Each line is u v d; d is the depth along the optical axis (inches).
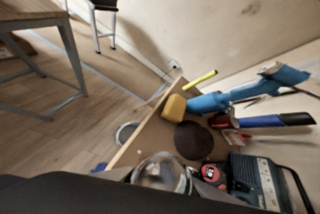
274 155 15.70
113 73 43.74
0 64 25.88
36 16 8.88
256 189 11.02
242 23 30.12
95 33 35.30
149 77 55.70
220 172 9.88
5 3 7.66
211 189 2.41
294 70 6.91
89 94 34.73
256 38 31.80
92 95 35.14
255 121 16.67
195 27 35.04
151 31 41.45
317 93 7.34
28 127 24.03
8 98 24.21
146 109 45.44
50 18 9.85
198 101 12.86
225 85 42.24
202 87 57.16
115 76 43.66
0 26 7.73
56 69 32.40
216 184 9.18
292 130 16.50
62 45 36.66
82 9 43.52
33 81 28.05
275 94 8.56
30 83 27.53
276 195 9.86
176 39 40.58
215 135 16.41
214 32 34.32
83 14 45.30
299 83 7.11
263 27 29.28
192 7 31.09
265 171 11.71
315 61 20.15
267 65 7.66
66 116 28.81
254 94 9.35
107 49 47.55
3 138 21.47
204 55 41.92
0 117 22.40
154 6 34.23
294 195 11.90
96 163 28.11
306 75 6.89
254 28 30.10
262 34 30.56
